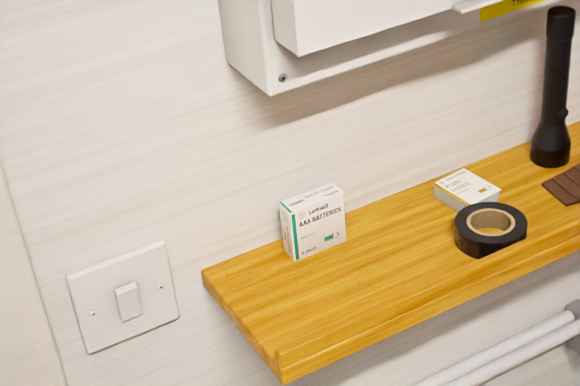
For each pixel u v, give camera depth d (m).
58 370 0.789
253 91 0.773
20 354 0.763
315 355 0.731
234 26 0.703
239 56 0.715
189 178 0.782
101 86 0.704
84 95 0.701
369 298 0.780
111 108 0.717
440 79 0.868
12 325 0.746
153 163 0.758
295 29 0.631
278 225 0.853
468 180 0.884
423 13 0.678
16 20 0.650
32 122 0.690
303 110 0.807
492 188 0.870
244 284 0.808
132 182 0.756
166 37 0.712
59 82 0.686
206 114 0.761
